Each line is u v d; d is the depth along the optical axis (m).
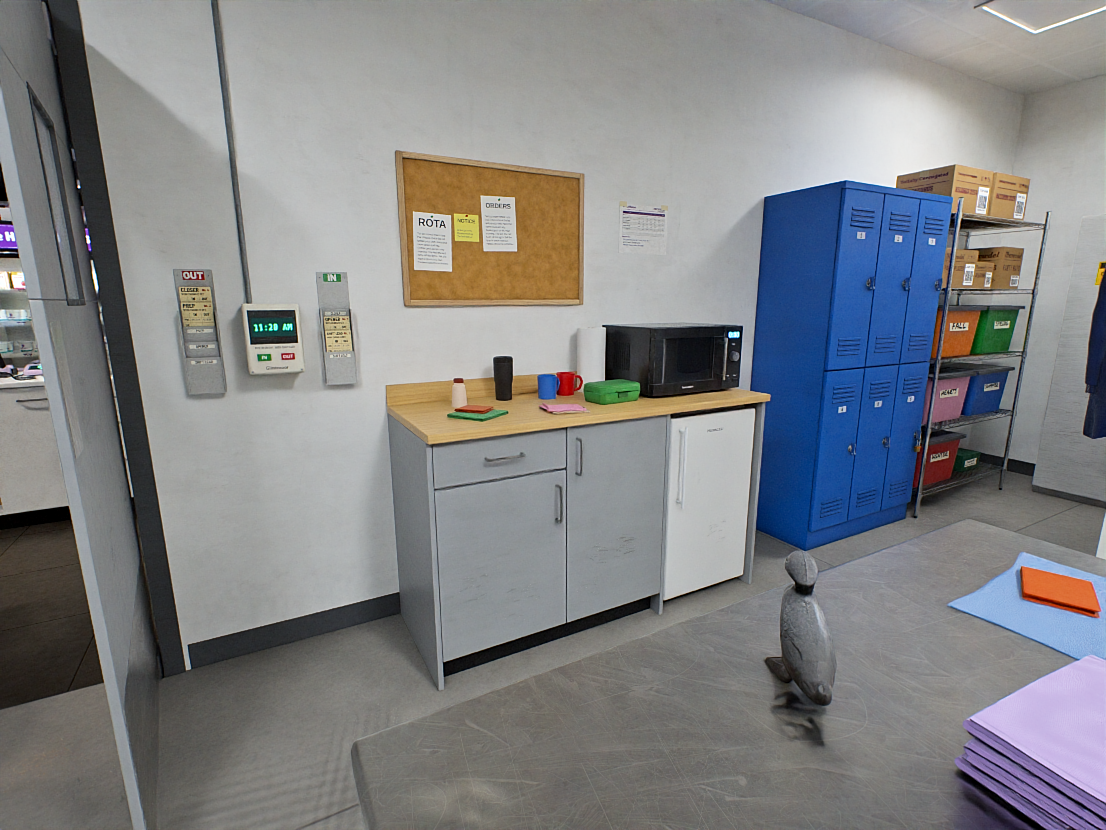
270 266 1.864
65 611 2.346
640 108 2.437
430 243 2.091
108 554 1.246
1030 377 4.040
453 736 0.556
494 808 0.477
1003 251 3.408
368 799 0.488
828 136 3.034
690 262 2.730
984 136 3.757
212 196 1.752
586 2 2.230
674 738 0.553
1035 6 2.712
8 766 1.561
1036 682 0.540
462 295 2.189
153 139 1.657
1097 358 1.824
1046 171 3.840
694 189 2.660
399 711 1.765
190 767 1.555
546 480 1.910
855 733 0.558
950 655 0.680
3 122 0.901
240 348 1.866
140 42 1.604
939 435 3.441
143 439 1.771
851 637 0.717
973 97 3.615
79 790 1.483
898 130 3.311
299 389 1.978
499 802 0.483
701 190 2.682
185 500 1.869
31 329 5.290
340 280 1.974
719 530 2.415
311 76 1.822
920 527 3.179
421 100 1.998
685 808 0.476
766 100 2.775
